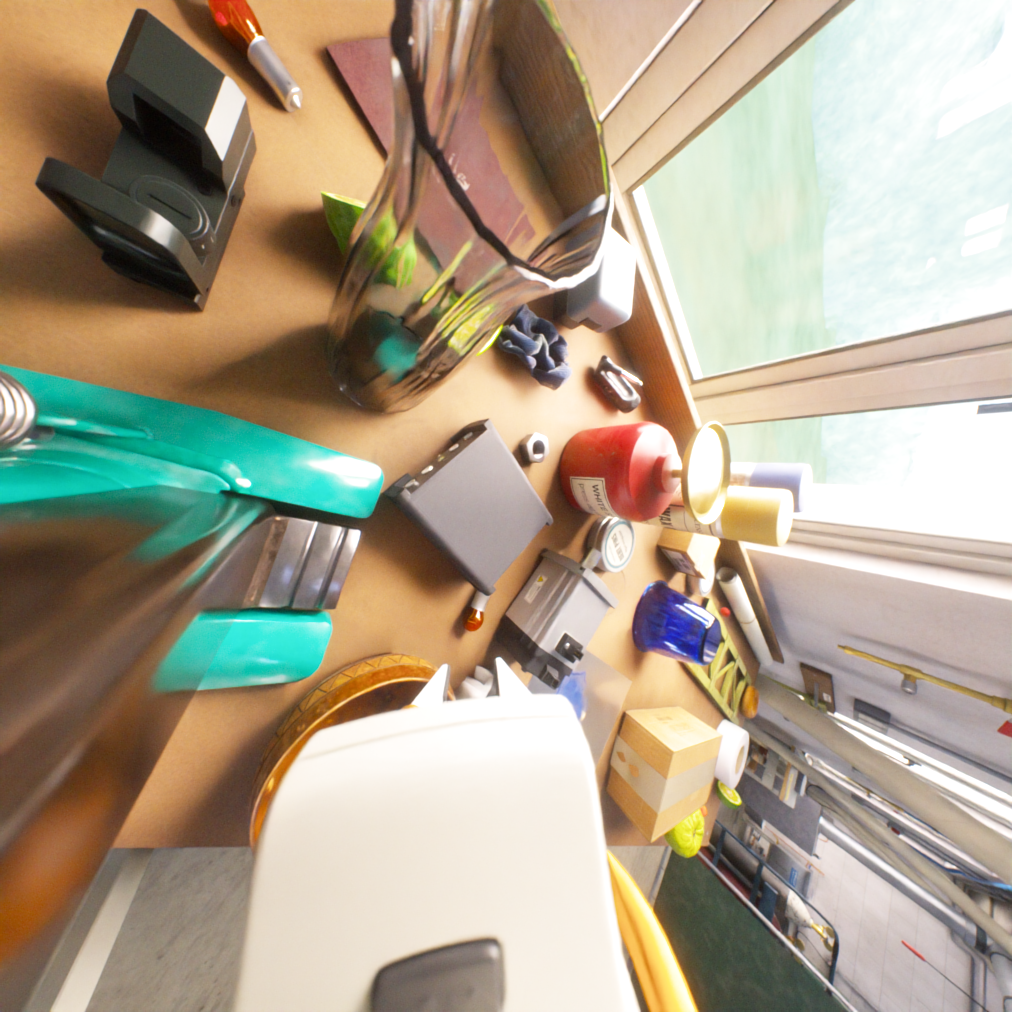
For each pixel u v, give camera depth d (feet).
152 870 2.588
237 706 0.660
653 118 1.073
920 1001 11.791
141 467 0.485
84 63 0.471
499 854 0.167
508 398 1.018
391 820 0.165
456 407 0.906
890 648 2.543
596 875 0.173
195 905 2.782
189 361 0.569
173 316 0.551
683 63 0.949
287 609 0.699
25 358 0.465
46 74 0.453
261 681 0.628
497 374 0.982
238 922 2.995
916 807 2.552
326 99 0.654
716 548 1.850
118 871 0.996
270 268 0.625
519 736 0.195
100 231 0.444
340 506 0.686
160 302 0.541
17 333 0.459
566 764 0.187
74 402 0.457
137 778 0.218
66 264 0.479
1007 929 9.334
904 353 1.211
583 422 1.259
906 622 2.182
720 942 6.605
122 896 0.963
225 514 0.395
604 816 1.677
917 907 12.913
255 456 0.589
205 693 0.627
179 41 0.429
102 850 0.193
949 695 2.596
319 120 0.650
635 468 0.948
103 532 0.232
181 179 0.488
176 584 0.201
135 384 0.532
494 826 0.170
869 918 13.374
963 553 1.714
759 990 6.012
